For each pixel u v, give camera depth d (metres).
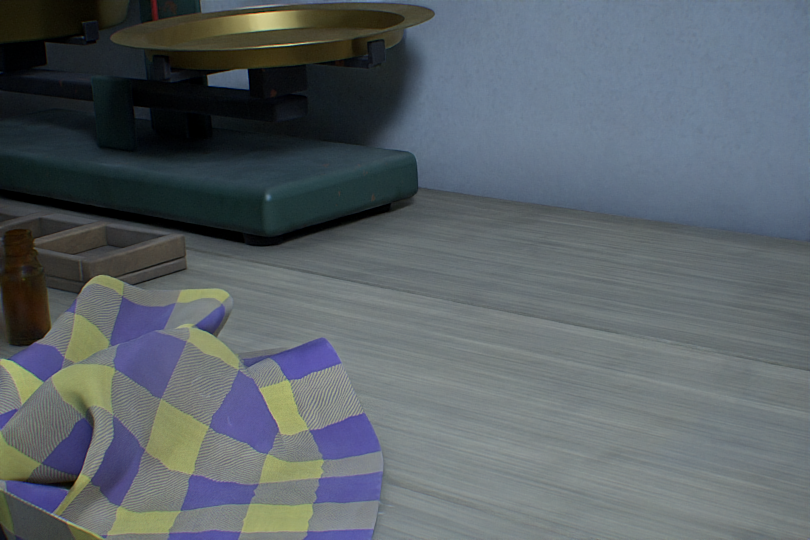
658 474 0.778
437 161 1.349
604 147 1.238
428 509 0.758
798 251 1.107
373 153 1.272
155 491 0.782
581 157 1.254
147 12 1.385
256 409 0.818
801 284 1.039
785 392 0.866
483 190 1.324
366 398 0.899
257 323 1.037
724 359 0.919
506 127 1.295
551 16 1.245
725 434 0.818
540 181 1.284
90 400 0.758
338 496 0.768
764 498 0.745
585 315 1.009
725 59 1.155
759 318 0.982
